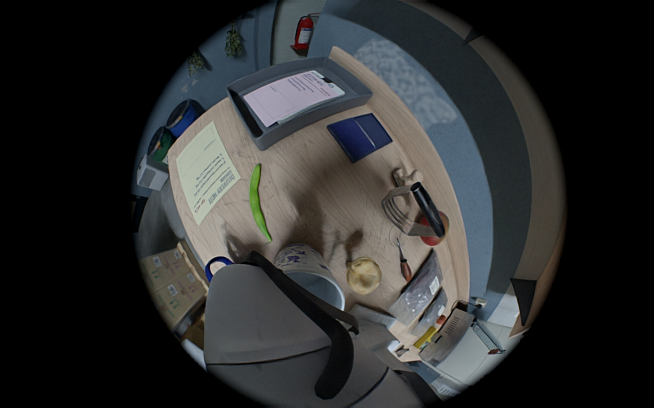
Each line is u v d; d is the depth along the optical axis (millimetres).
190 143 114
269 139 180
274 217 203
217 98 515
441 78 132
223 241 157
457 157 238
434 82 152
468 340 295
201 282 478
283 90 199
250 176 189
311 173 235
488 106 93
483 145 159
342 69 239
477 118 134
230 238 164
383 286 278
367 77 237
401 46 118
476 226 282
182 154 103
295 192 221
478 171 205
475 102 113
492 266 254
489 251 257
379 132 309
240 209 178
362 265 173
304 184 229
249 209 185
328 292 163
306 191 229
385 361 114
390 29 83
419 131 263
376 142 300
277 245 201
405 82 201
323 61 233
